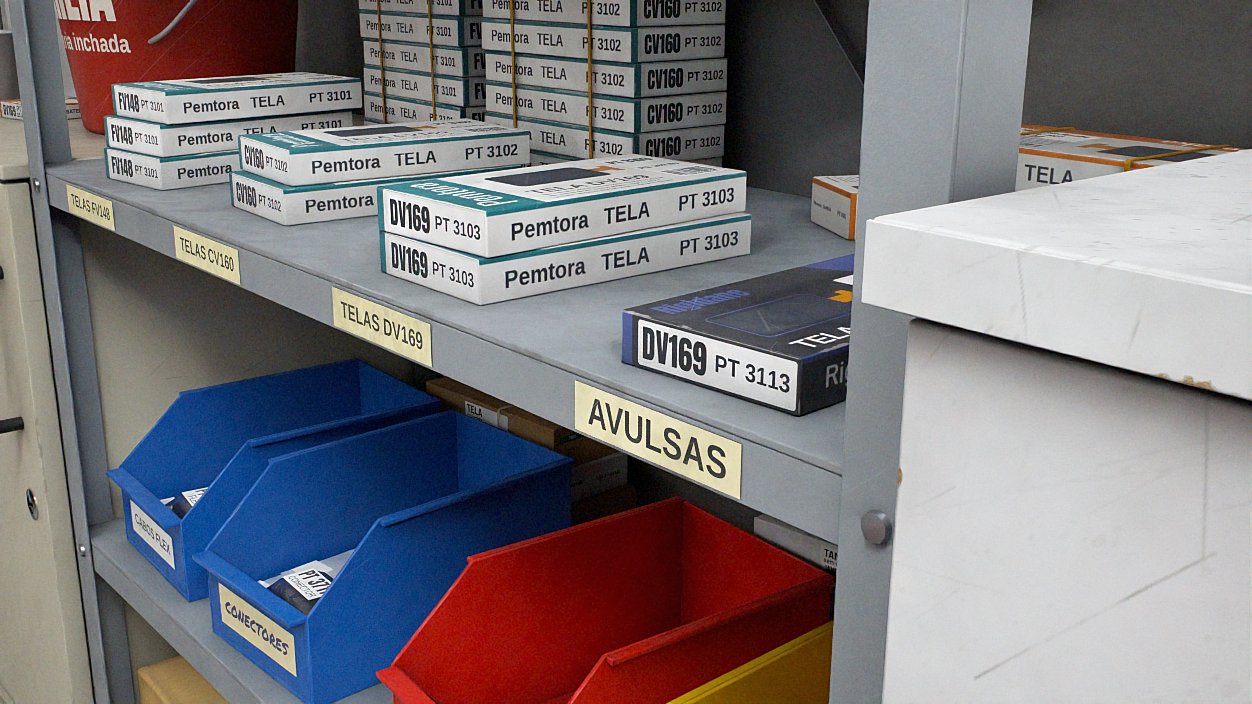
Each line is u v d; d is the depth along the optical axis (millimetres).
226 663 960
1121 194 387
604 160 802
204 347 1239
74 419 1128
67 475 1186
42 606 1255
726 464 493
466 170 916
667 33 925
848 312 551
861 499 440
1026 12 396
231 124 1000
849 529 447
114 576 1128
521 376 589
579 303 658
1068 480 332
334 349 1330
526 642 883
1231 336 281
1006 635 356
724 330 523
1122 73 766
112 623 1228
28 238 1115
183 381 1233
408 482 1100
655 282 702
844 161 939
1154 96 754
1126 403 315
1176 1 734
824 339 511
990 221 345
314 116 1054
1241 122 719
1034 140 714
